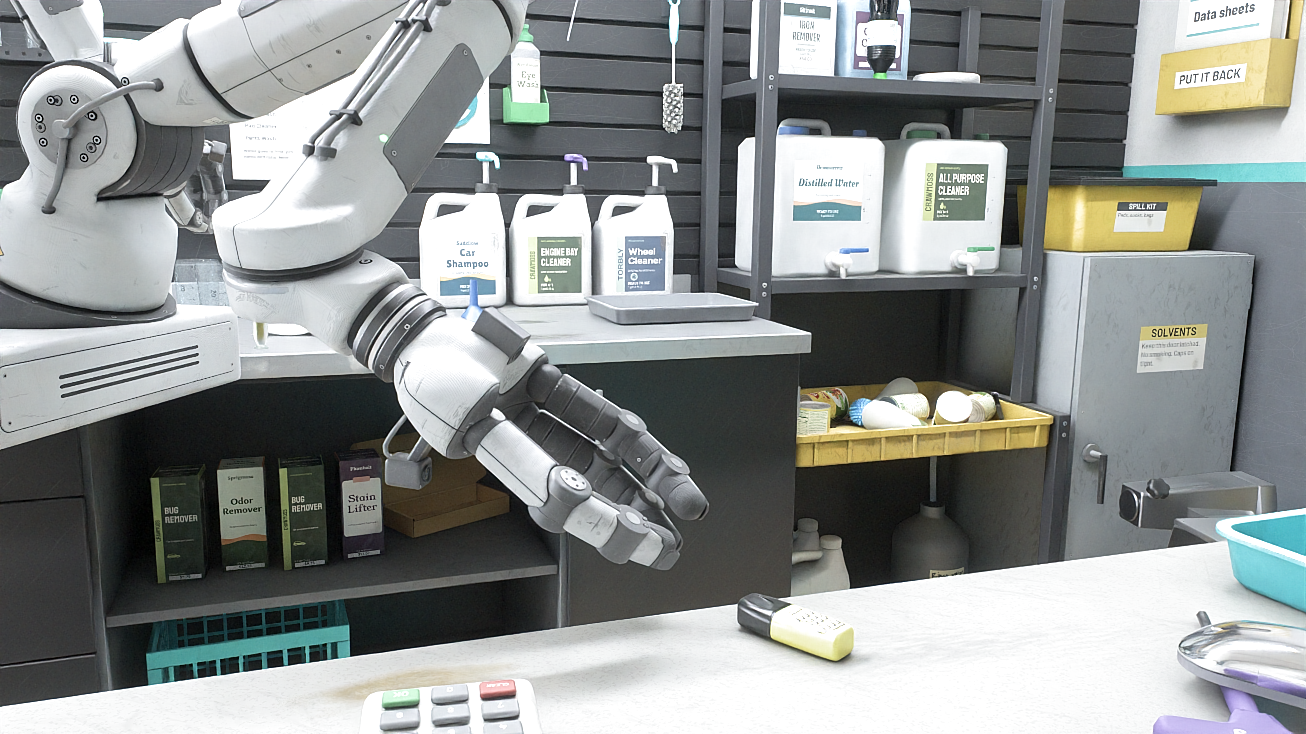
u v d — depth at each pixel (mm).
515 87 2202
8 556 1545
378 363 615
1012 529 2590
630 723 510
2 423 801
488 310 614
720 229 2484
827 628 582
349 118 647
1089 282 2309
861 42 2283
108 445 1723
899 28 2303
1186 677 569
